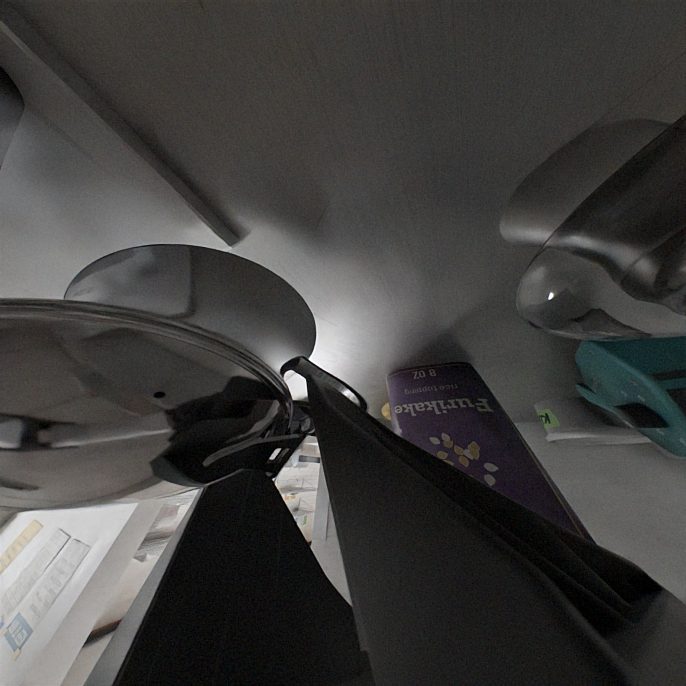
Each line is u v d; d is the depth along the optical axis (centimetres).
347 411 6.7
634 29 6.0
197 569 5.3
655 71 6.6
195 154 9.0
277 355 7.4
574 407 31.4
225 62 6.8
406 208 10.4
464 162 8.7
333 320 18.7
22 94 6.9
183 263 8.4
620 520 35.6
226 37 6.4
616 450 41.5
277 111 7.7
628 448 41.0
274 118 7.9
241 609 5.2
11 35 5.9
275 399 5.4
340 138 8.3
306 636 5.5
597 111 7.3
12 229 11.1
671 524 33.3
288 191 10.0
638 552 32.9
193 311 5.4
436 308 16.6
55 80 6.6
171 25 6.3
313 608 6.0
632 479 38.1
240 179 9.7
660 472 37.4
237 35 6.4
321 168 9.2
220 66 6.9
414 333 19.8
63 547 90.9
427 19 6.0
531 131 7.8
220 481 6.8
